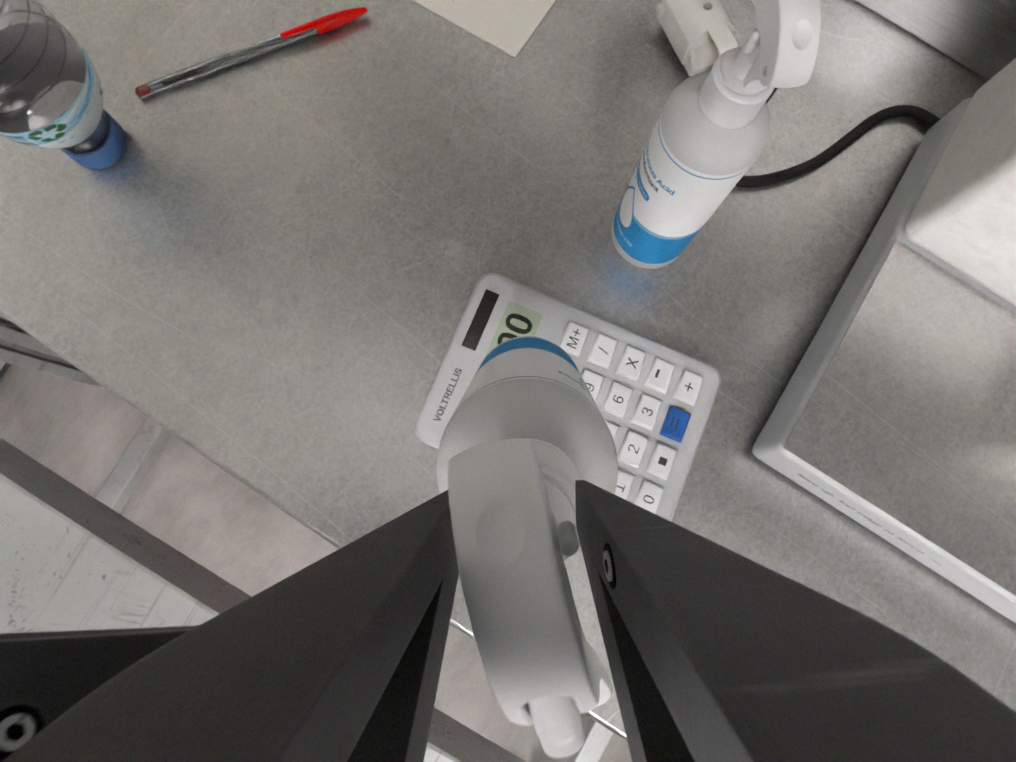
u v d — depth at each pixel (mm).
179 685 52
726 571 68
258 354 355
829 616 57
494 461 91
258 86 383
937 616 341
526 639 82
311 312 360
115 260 362
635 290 368
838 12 404
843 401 313
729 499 349
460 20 393
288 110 381
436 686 90
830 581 343
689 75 386
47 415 1232
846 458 308
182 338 355
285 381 353
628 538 80
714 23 359
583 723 1164
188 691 51
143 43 386
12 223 364
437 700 1164
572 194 377
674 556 73
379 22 393
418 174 376
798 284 371
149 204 368
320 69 386
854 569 344
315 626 61
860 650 51
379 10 395
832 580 343
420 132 381
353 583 71
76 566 295
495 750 327
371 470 346
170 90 381
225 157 375
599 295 366
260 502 1216
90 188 369
